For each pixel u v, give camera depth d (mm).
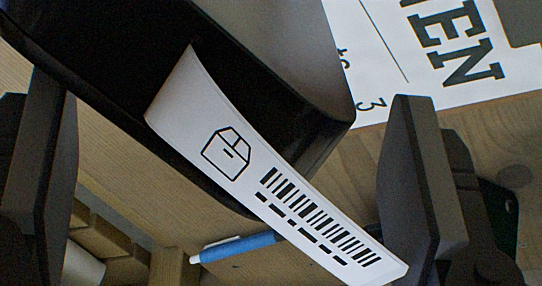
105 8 129
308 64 156
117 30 131
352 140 583
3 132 141
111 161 639
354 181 640
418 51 476
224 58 135
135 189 681
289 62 147
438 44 468
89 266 872
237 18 142
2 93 560
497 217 621
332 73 164
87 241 855
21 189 127
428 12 444
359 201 671
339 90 160
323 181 644
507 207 661
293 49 155
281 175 136
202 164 140
